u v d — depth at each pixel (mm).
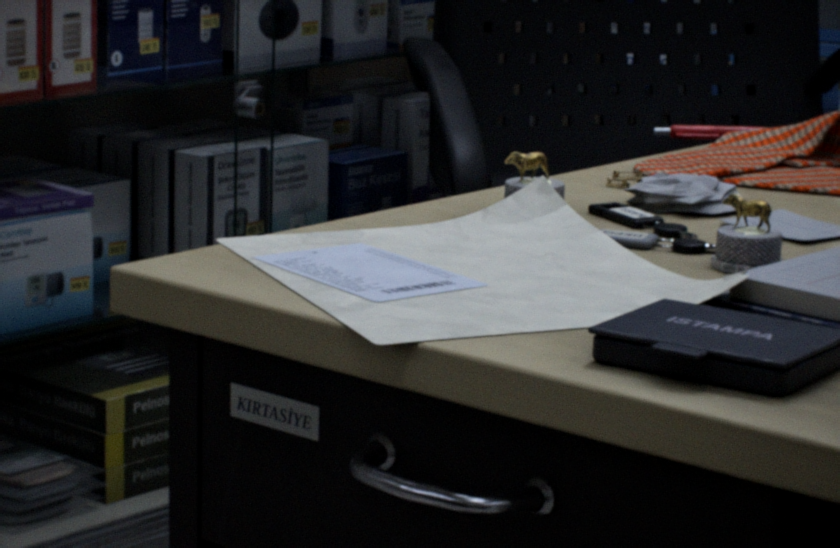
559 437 1277
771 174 1755
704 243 1518
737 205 1482
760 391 1208
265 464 1425
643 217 1589
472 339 1299
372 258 1472
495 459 1308
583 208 1642
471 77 3000
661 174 1658
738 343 1231
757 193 1710
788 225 1603
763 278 1377
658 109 3074
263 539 1436
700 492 1223
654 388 1216
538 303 1376
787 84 3067
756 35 3068
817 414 1179
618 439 1212
